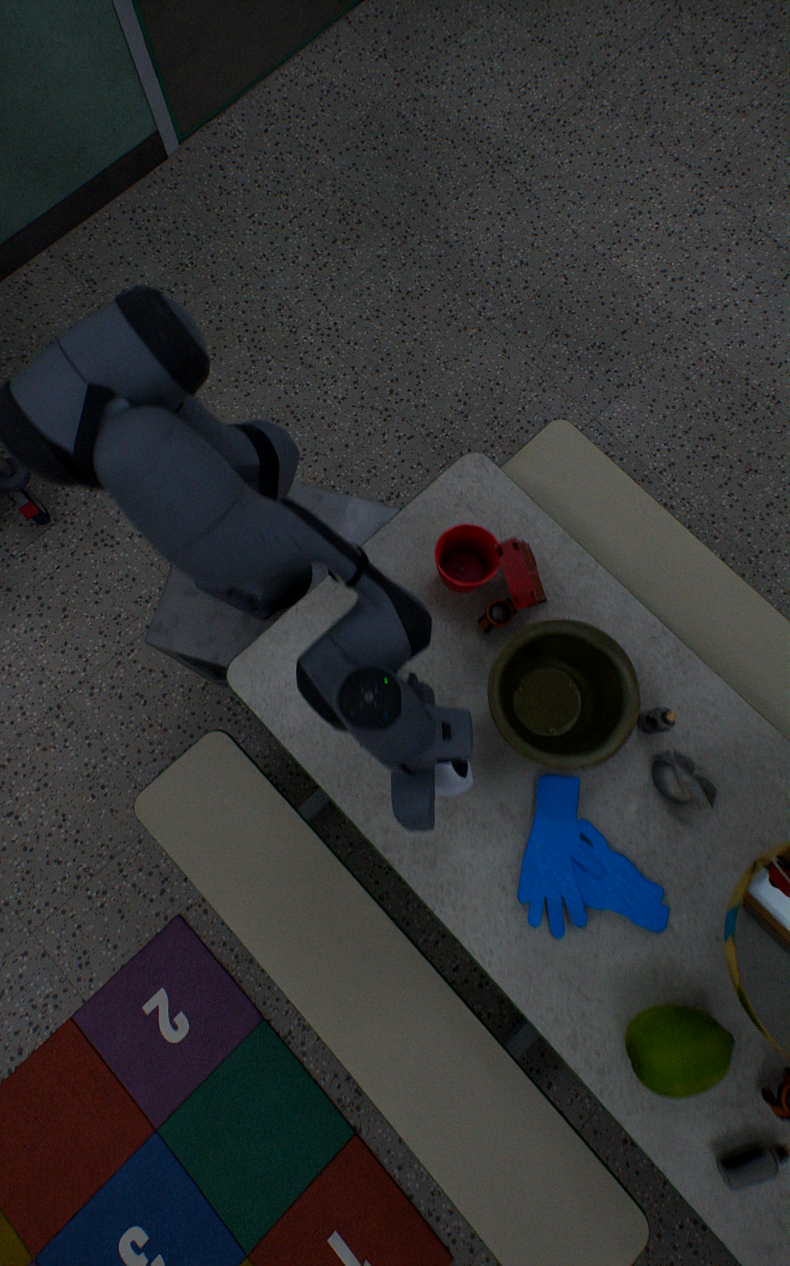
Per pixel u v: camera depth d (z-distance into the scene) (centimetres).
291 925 134.4
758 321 207.3
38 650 184.8
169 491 62.5
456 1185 125.8
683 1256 158.0
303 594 131.8
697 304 208.4
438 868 110.9
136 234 211.6
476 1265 157.2
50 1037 164.9
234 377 202.2
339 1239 157.1
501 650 105.4
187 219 212.9
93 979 168.3
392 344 204.9
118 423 62.0
